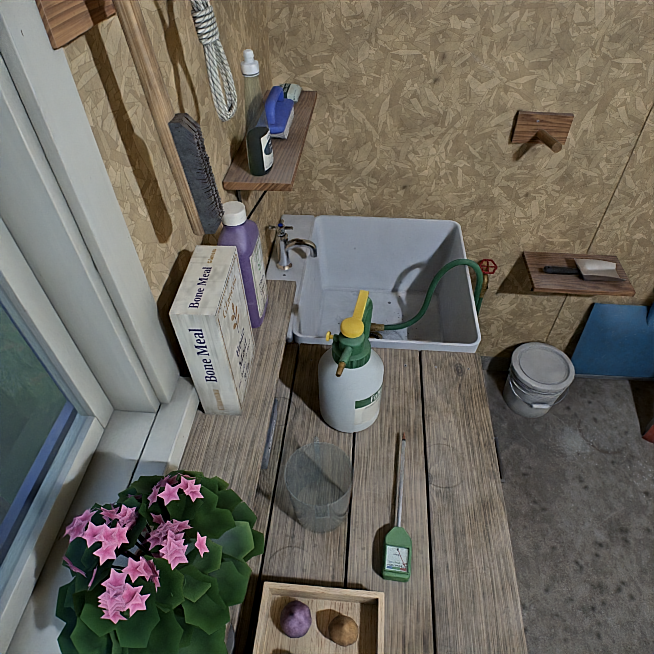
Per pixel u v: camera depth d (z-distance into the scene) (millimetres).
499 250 1727
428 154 1488
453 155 1483
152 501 447
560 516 1738
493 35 1230
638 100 1308
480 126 1409
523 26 1207
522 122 1367
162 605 416
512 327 2005
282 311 947
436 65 1297
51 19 388
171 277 731
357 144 1485
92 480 625
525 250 1717
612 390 2128
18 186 431
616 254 1692
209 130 862
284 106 1107
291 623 698
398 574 767
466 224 1661
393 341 1208
